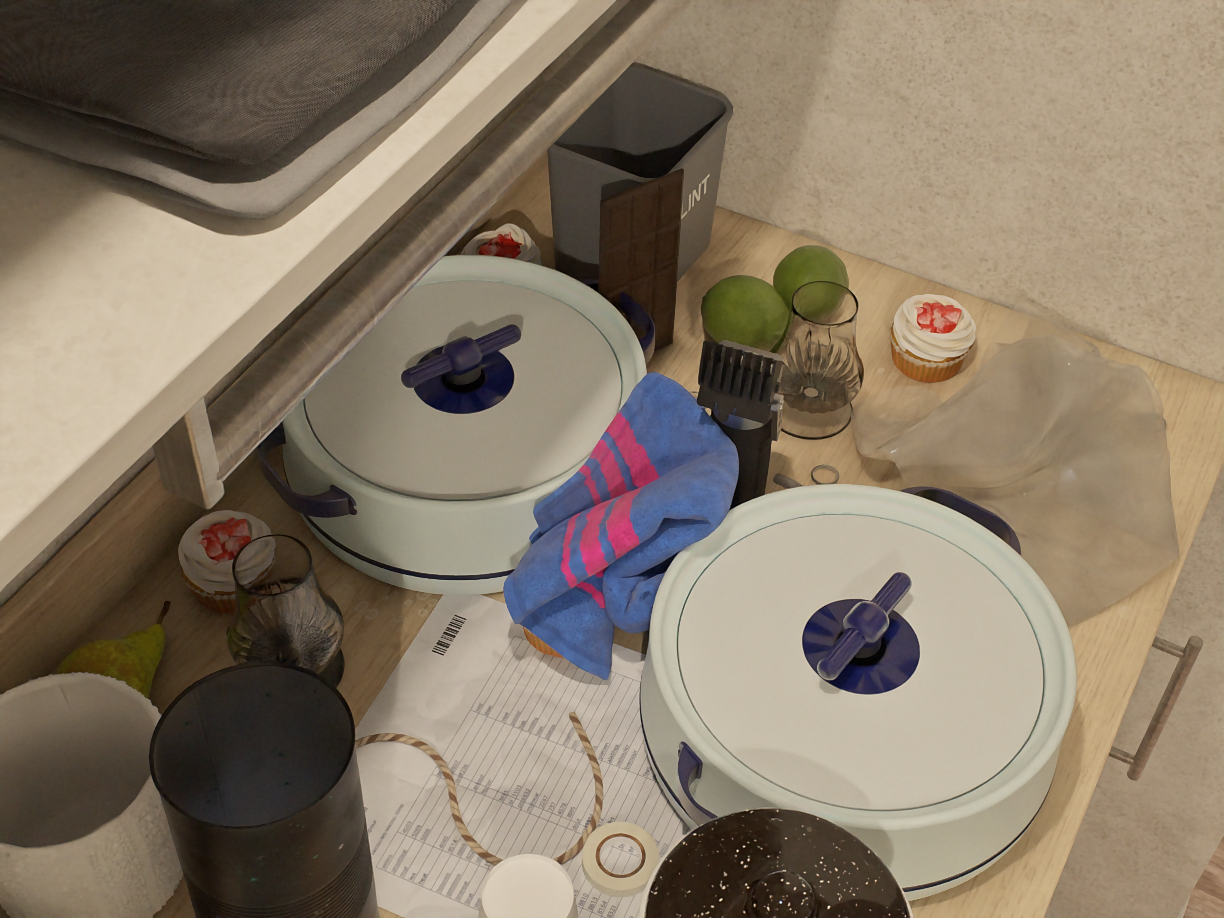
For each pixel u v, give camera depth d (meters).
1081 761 1.059
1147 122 1.198
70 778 1.003
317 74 0.657
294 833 0.797
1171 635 1.523
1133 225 1.260
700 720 0.974
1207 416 1.282
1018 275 1.343
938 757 0.958
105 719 0.976
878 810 0.936
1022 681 0.998
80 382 0.585
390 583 1.139
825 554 1.062
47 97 0.646
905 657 1.003
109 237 0.641
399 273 0.735
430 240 0.751
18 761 0.970
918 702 0.982
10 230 0.643
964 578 1.053
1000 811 0.942
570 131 1.312
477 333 1.198
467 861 0.997
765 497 1.082
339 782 0.806
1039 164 1.266
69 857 0.868
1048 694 0.993
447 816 1.018
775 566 1.054
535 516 1.074
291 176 0.644
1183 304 1.284
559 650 1.066
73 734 0.982
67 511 0.562
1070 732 1.075
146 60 0.663
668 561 1.094
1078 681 1.103
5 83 0.652
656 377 1.123
